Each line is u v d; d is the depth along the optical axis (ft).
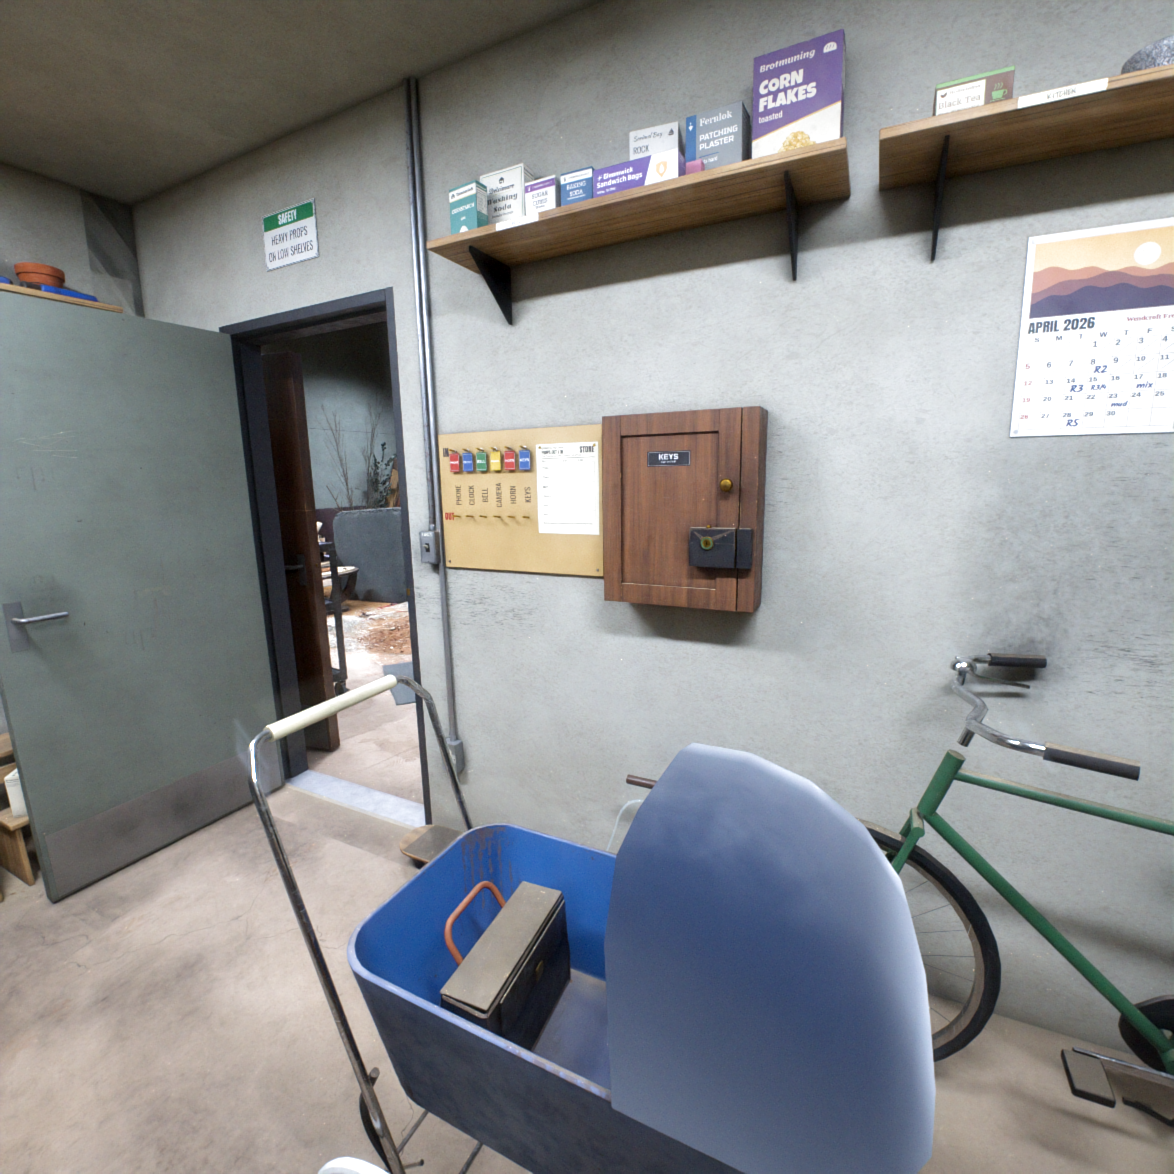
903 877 5.127
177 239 8.041
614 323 5.434
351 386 34.818
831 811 2.601
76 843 6.653
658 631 5.783
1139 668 4.121
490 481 6.318
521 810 6.999
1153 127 3.451
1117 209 3.745
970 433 4.343
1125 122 3.407
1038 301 4.013
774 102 4.282
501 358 6.040
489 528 6.432
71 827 6.601
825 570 4.981
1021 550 4.325
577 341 5.631
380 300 6.615
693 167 4.447
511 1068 2.399
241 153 7.155
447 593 6.922
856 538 4.828
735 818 2.298
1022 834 4.644
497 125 5.606
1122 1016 3.804
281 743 9.151
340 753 10.174
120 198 8.144
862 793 5.164
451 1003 2.821
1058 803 3.615
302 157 6.771
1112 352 3.881
